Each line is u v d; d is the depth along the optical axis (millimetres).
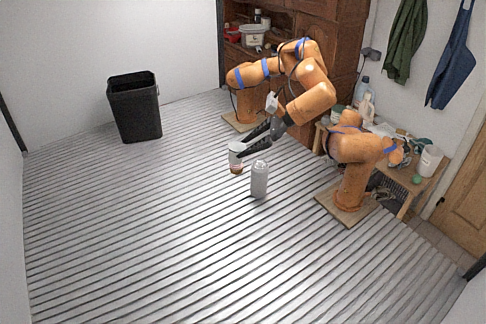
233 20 3037
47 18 1135
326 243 931
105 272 846
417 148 1679
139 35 1428
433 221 1854
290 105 801
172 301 773
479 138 1401
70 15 1188
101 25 1295
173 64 1624
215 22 1622
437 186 1748
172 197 1121
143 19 1394
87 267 856
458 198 1625
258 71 1222
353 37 1897
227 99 1751
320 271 834
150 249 926
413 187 1442
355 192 959
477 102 1357
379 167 1599
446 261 794
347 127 985
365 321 682
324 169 1227
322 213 1026
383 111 2023
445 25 1383
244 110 1470
